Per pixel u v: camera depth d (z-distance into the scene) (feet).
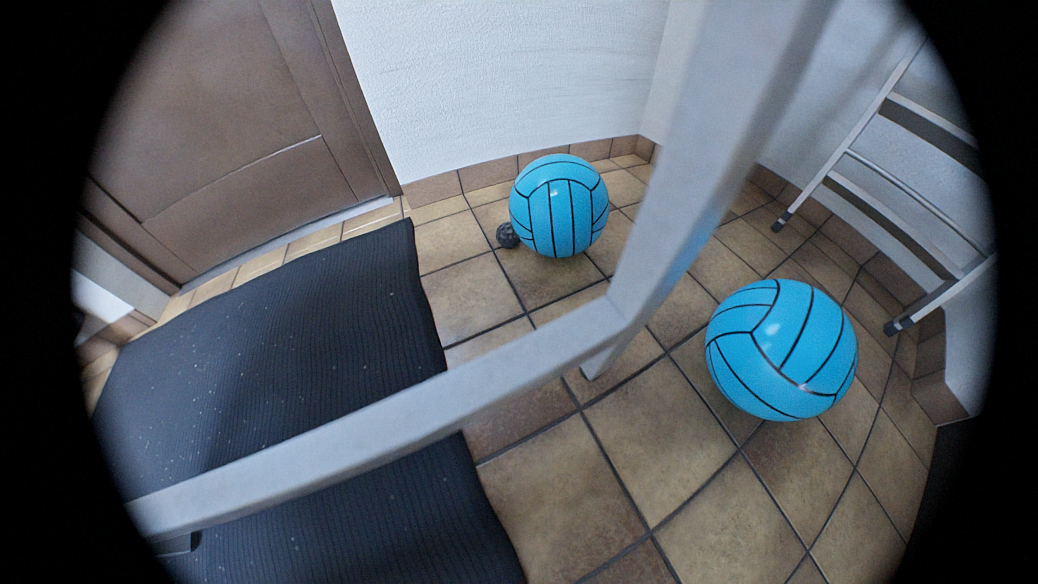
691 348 1.378
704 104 0.281
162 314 1.460
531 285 1.684
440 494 0.929
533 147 2.411
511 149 2.319
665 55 2.055
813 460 0.911
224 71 1.000
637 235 0.526
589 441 1.094
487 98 1.853
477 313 1.546
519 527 0.872
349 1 0.967
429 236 2.015
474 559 0.775
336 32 1.215
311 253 1.899
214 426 0.961
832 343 0.647
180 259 1.529
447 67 1.543
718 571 0.697
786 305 0.790
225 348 1.291
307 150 1.717
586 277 1.726
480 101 1.848
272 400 1.116
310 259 1.851
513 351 0.642
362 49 1.203
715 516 0.842
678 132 0.338
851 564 0.555
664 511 0.883
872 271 1.734
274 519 0.752
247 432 0.982
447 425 0.538
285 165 1.688
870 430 0.936
